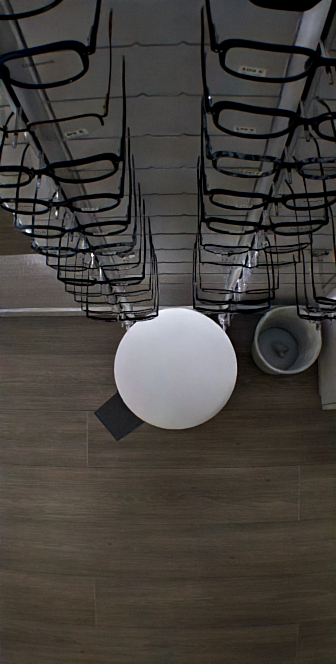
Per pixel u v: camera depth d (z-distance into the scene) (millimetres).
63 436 2216
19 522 2158
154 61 548
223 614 2053
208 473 2164
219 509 2136
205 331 1563
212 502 2142
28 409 2241
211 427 2197
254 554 2095
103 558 2119
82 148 747
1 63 302
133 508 2152
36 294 1989
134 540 2128
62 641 2055
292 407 2196
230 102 361
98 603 2083
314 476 2141
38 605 2089
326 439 2165
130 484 2170
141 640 2046
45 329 2298
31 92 388
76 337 2286
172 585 2086
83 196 518
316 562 2074
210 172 826
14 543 2142
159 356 1552
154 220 1031
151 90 605
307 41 317
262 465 2160
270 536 2105
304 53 291
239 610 2053
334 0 270
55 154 484
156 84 593
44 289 1917
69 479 2183
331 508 2113
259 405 2203
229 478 2157
